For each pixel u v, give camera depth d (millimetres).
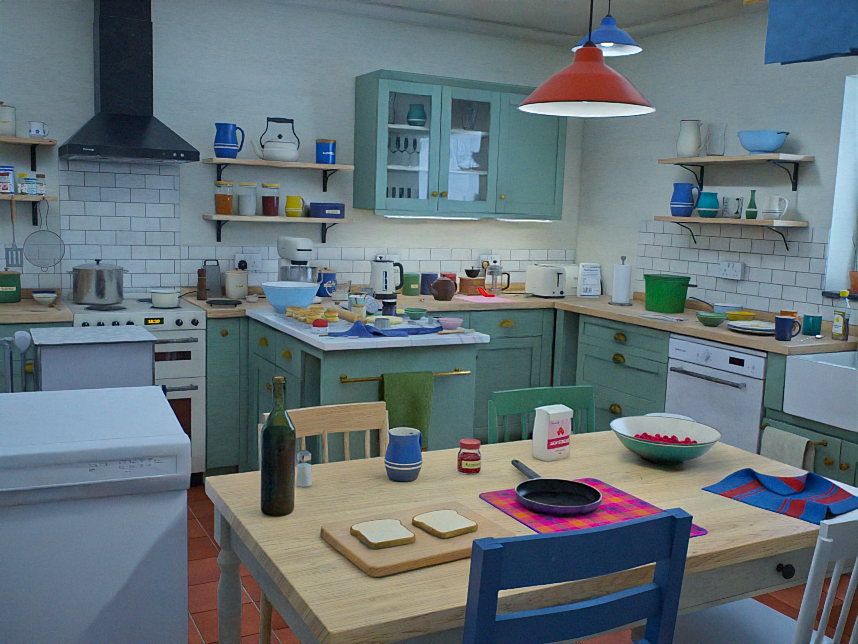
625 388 4646
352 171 5099
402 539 1666
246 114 4761
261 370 4167
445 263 5466
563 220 5865
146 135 4163
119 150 4028
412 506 1948
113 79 4200
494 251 5625
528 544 1309
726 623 2113
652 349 4450
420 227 5361
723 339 3987
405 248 5319
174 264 4682
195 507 4049
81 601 2022
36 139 4064
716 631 2071
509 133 5195
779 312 4444
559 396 2793
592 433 2649
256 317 4109
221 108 4693
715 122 4800
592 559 1356
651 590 1458
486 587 1287
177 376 4166
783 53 2652
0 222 4264
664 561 1461
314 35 4881
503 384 5095
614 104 2034
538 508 1912
